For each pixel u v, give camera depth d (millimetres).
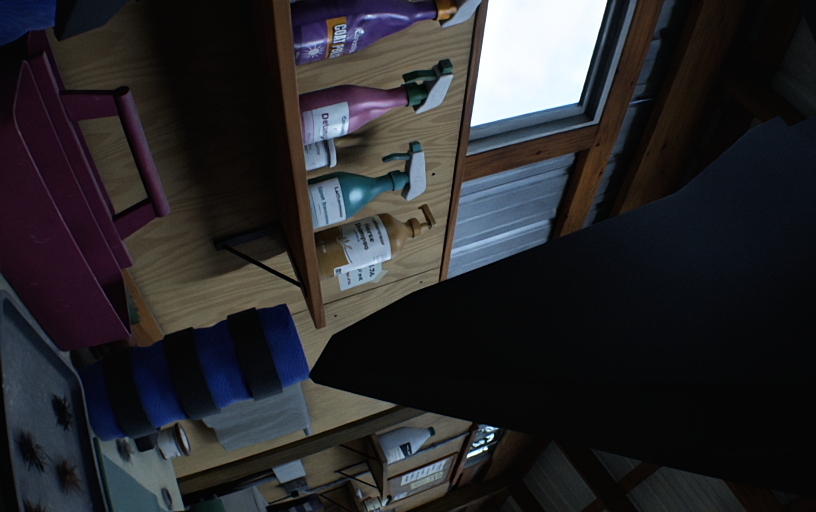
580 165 1674
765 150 79
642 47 1354
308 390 1705
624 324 61
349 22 686
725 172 79
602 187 1866
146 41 725
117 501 671
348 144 1039
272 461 2035
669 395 51
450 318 79
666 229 74
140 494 787
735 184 75
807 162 69
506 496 4996
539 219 1857
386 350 79
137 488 785
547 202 1802
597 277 72
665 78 1477
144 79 768
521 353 65
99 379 732
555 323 67
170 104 820
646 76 1519
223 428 1580
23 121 559
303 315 1394
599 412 58
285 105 680
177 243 1044
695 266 64
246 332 790
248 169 986
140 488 800
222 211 1033
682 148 1730
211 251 1099
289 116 695
